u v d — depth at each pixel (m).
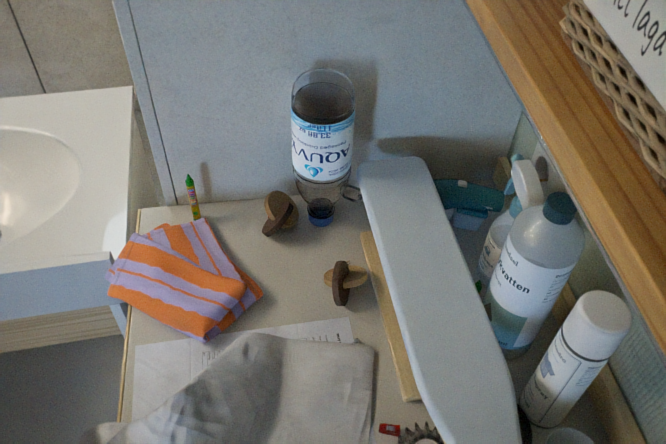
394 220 0.811
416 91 0.876
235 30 0.761
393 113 0.901
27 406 1.556
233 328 0.827
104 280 0.915
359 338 0.823
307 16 0.761
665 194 0.317
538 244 0.748
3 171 1.245
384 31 0.794
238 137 0.892
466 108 0.915
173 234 0.906
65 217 1.049
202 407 0.687
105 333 1.019
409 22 0.789
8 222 1.224
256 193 0.986
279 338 0.811
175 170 0.922
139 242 0.876
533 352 0.817
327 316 0.845
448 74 0.862
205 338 0.798
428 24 0.795
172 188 0.952
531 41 0.414
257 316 0.841
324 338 0.821
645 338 0.679
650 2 0.303
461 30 0.810
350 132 0.808
